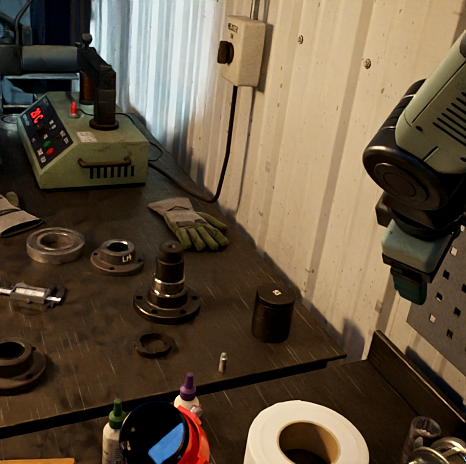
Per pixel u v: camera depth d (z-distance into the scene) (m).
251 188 1.522
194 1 1.754
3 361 0.939
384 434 0.898
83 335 1.080
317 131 1.231
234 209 1.634
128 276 1.266
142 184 1.685
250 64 1.367
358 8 1.052
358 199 1.131
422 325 0.916
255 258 1.395
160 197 1.624
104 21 2.656
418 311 0.921
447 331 0.870
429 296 0.897
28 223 1.406
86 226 1.435
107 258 1.266
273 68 1.376
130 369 1.017
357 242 1.148
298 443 0.844
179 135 1.954
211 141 1.734
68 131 1.616
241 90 1.530
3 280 1.201
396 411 0.944
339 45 1.143
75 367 1.005
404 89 0.988
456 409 0.874
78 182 1.584
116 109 1.818
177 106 1.958
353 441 0.804
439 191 0.425
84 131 1.618
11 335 1.058
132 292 1.217
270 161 1.393
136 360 1.038
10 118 1.987
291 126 1.328
